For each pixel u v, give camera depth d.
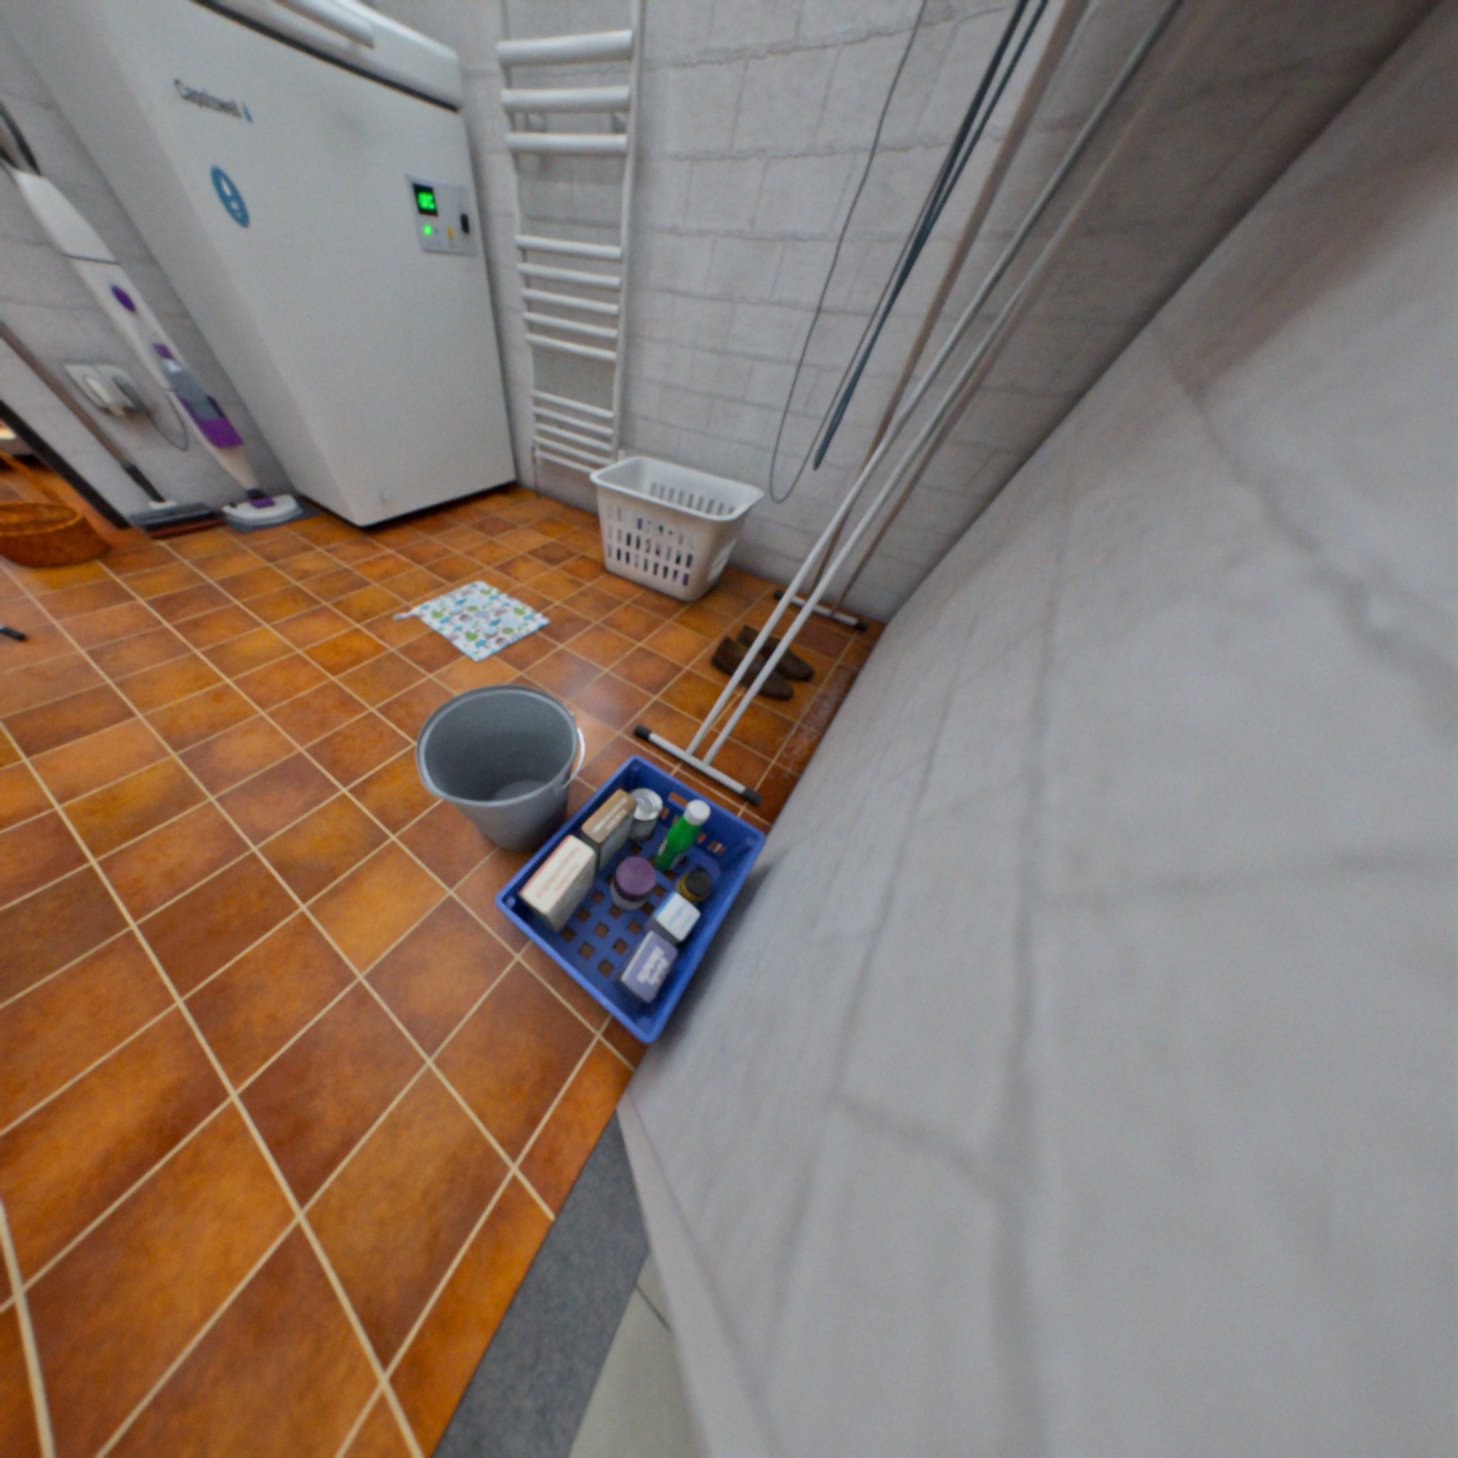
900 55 0.719
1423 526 0.130
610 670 1.017
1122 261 0.707
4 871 0.622
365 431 1.216
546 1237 0.419
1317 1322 0.068
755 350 1.020
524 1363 0.374
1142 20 0.625
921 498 1.006
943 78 0.709
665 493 1.285
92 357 1.117
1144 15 0.623
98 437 1.142
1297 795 0.107
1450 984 0.076
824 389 0.987
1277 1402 0.067
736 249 0.938
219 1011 0.525
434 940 0.592
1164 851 0.122
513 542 1.440
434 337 1.231
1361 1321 0.066
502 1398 0.364
